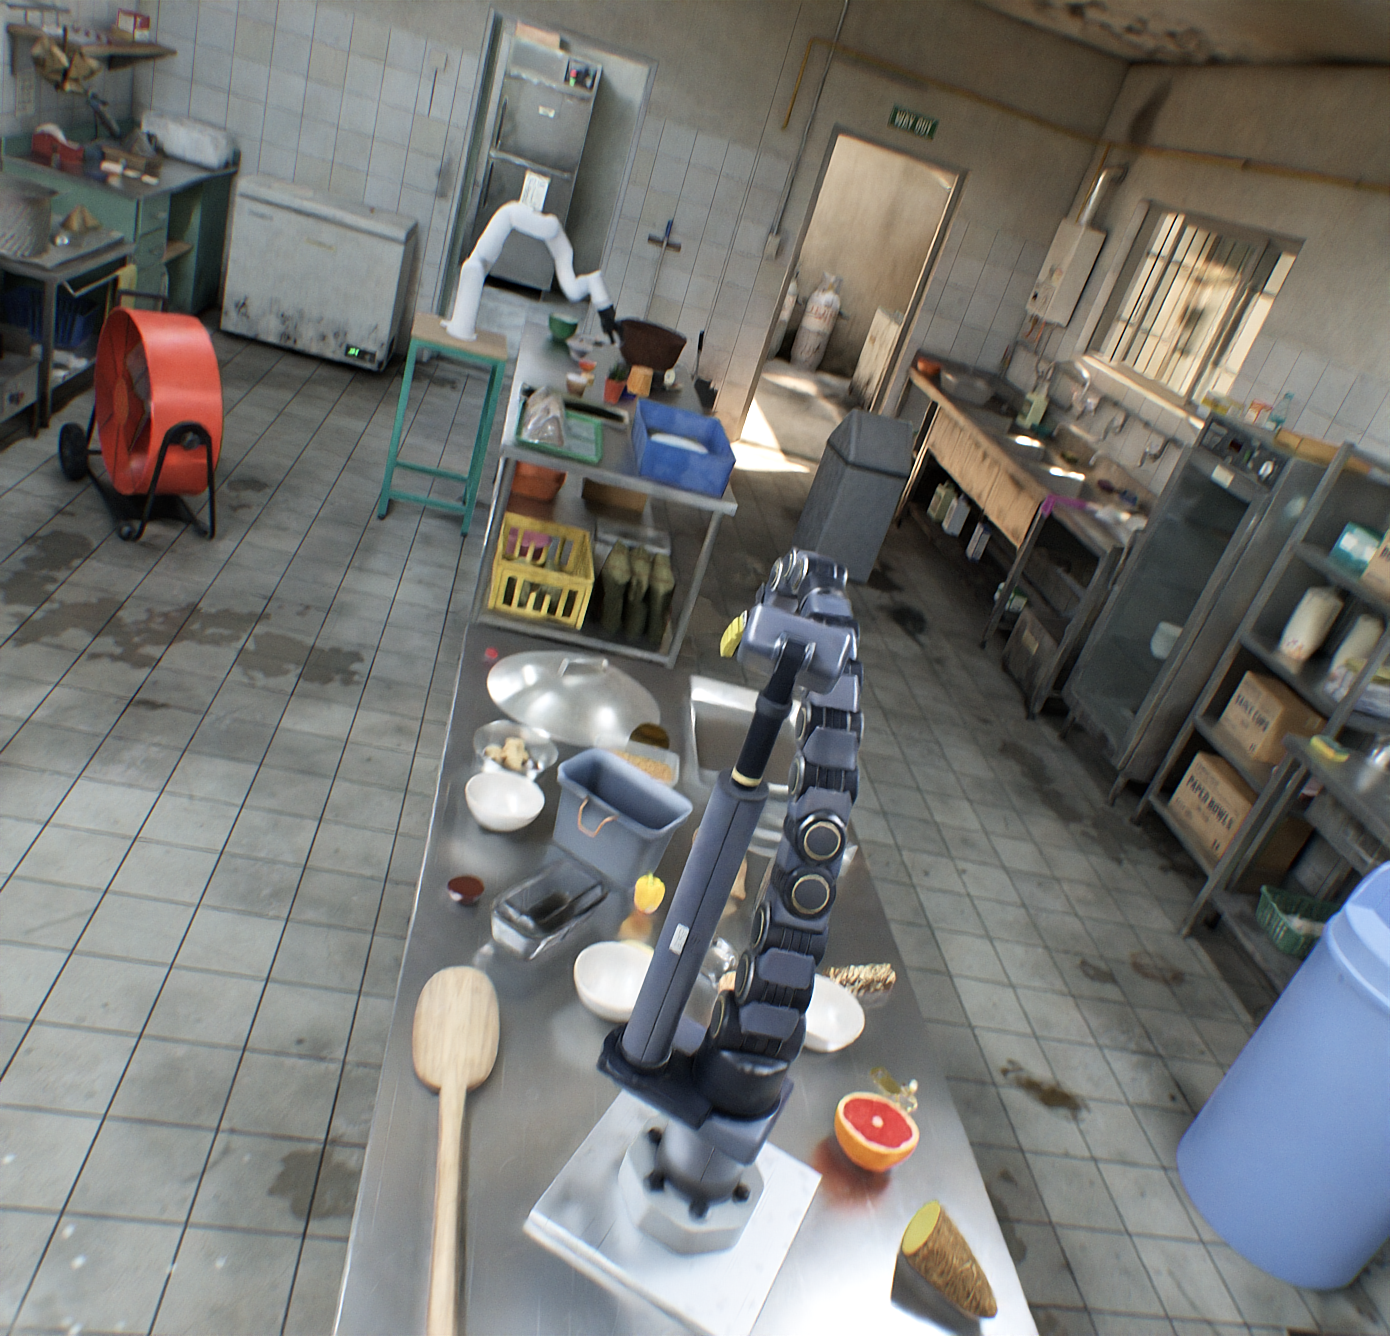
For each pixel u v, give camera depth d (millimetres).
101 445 4248
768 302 7276
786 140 6839
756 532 6247
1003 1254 1424
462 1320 1149
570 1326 1177
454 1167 1267
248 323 6399
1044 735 4991
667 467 3759
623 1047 1235
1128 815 4542
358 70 6431
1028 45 6736
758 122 6777
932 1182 1492
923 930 3425
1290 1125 2556
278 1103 2248
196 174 5931
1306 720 3961
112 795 2876
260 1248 1986
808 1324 1260
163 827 2831
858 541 5885
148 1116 2140
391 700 3653
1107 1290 2457
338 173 6666
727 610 5151
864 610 5685
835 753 1167
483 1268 1203
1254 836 4034
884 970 1799
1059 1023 3227
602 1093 1456
